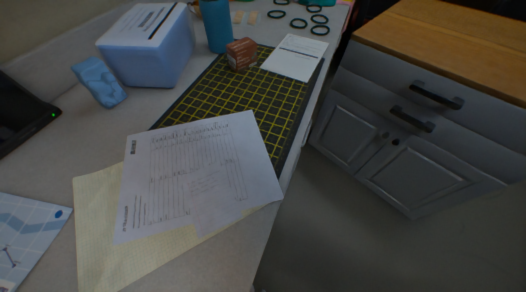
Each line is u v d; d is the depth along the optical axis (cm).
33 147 39.5
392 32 79.2
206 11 48.6
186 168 35.8
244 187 33.5
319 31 64.7
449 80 65.1
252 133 40.2
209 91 48.1
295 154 37.4
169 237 29.4
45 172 36.2
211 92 47.9
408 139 86.5
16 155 38.5
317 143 136.0
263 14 72.9
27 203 32.5
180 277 26.5
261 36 63.5
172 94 48.0
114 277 26.6
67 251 28.6
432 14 87.9
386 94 82.7
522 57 67.7
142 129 41.8
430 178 89.1
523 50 70.2
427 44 73.5
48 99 46.6
